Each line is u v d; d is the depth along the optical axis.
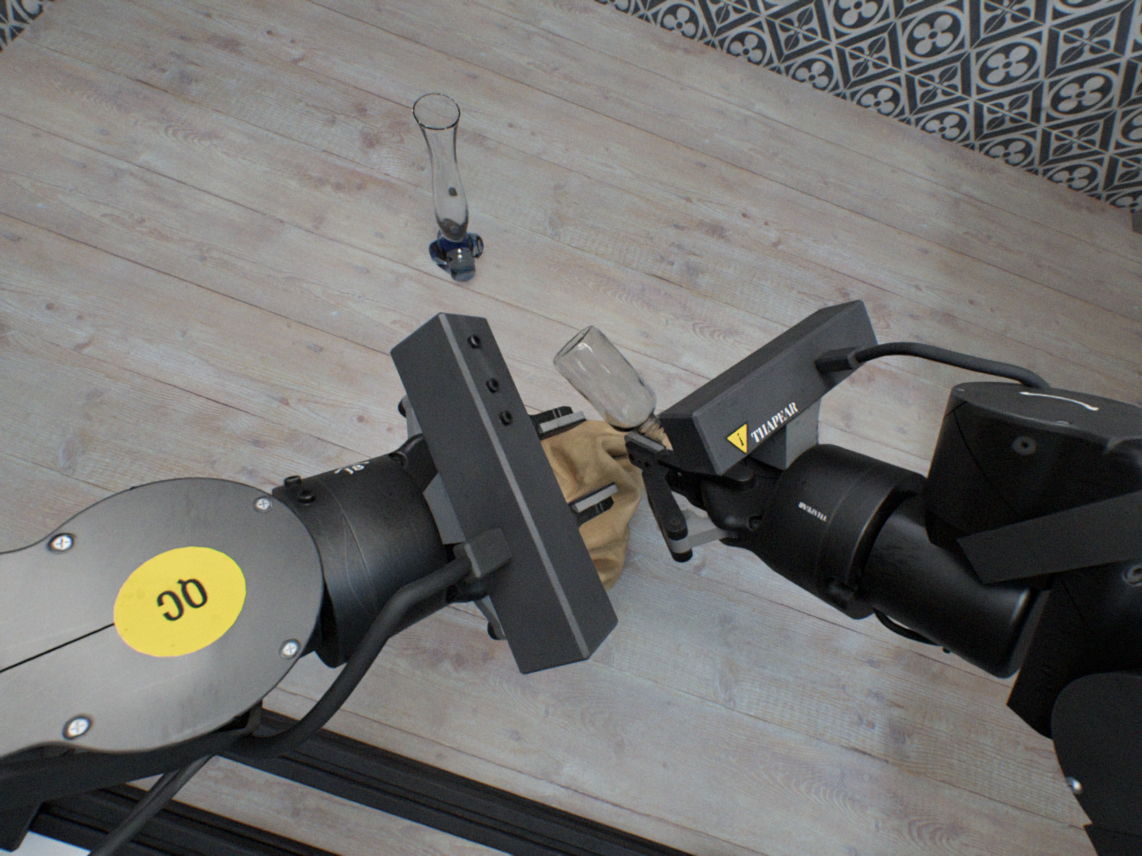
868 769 0.475
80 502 0.449
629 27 0.728
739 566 0.516
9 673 0.094
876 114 0.747
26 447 0.457
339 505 0.184
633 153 0.659
